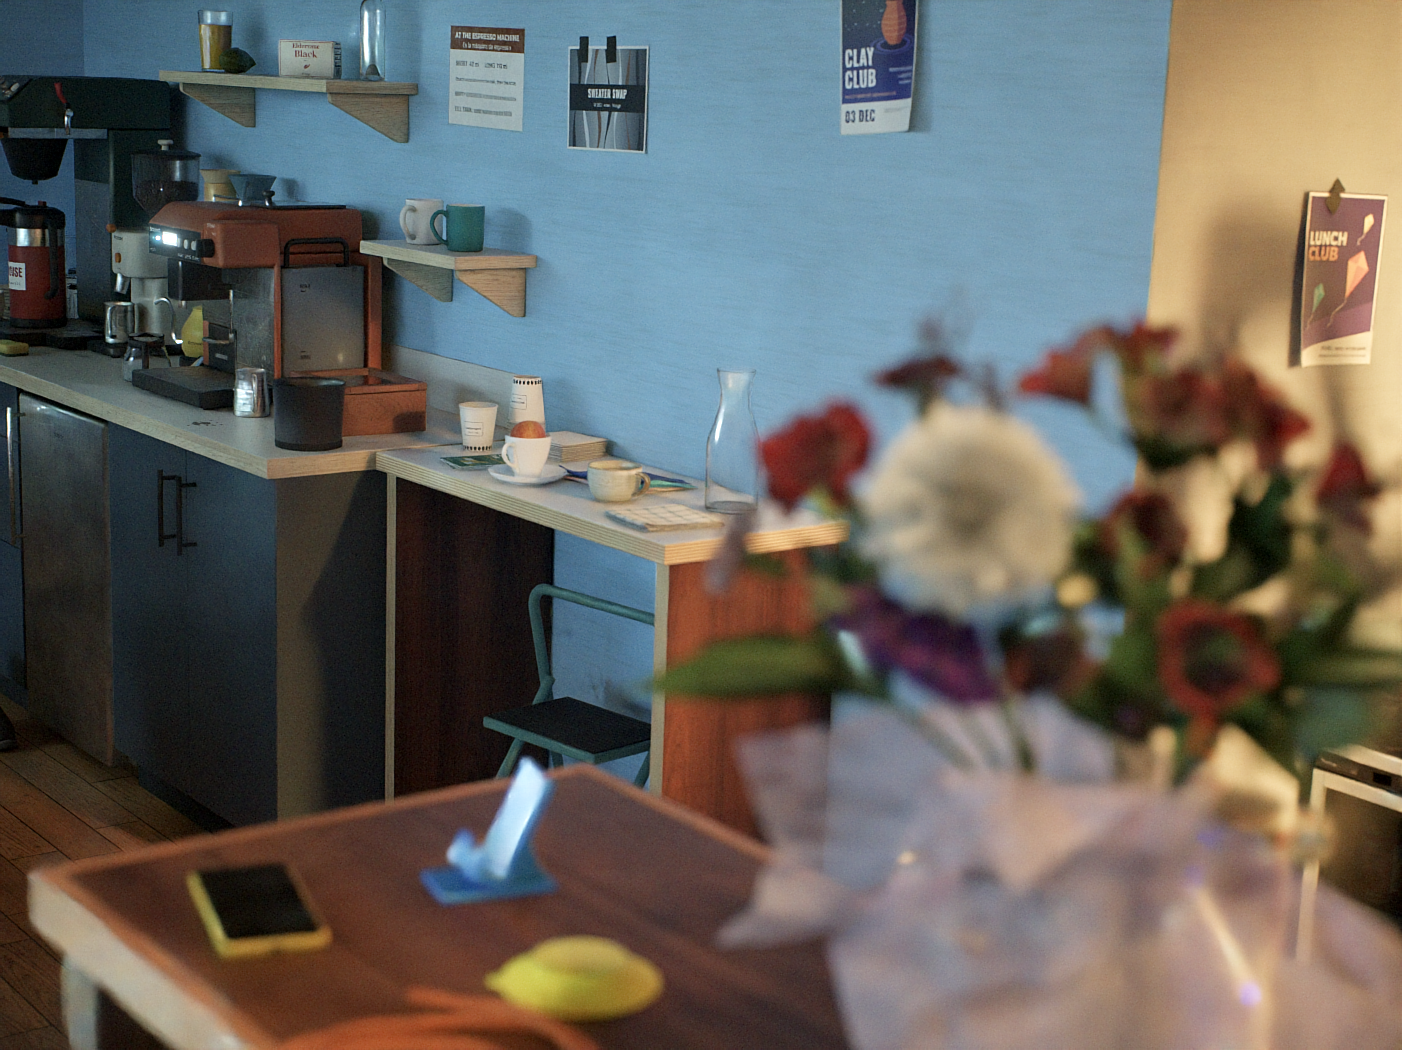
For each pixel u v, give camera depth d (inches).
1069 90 135.33
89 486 201.77
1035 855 40.15
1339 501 44.69
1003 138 140.14
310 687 176.87
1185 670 40.63
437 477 168.37
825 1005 59.42
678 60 166.03
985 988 42.53
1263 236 137.18
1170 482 136.16
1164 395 42.49
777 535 151.55
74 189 237.45
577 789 76.21
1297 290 140.17
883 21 147.82
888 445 151.56
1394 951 42.48
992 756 45.80
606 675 181.68
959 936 43.35
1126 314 133.44
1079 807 40.35
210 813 193.29
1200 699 40.39
